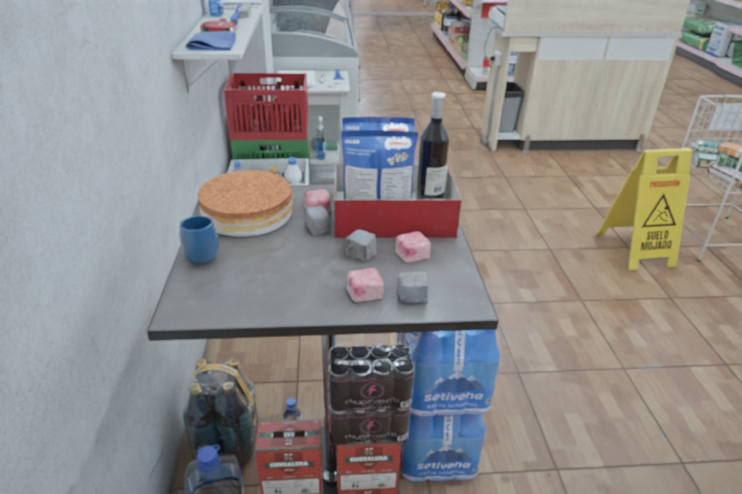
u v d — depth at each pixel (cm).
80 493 118.0
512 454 195.4
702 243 296.9
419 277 114.3
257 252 128.7
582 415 210.5
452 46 622.7
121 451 141.3
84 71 124.3
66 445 112.3
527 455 195.2
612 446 199.1
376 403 140.8
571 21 370.4
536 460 193.6
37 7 104.6
